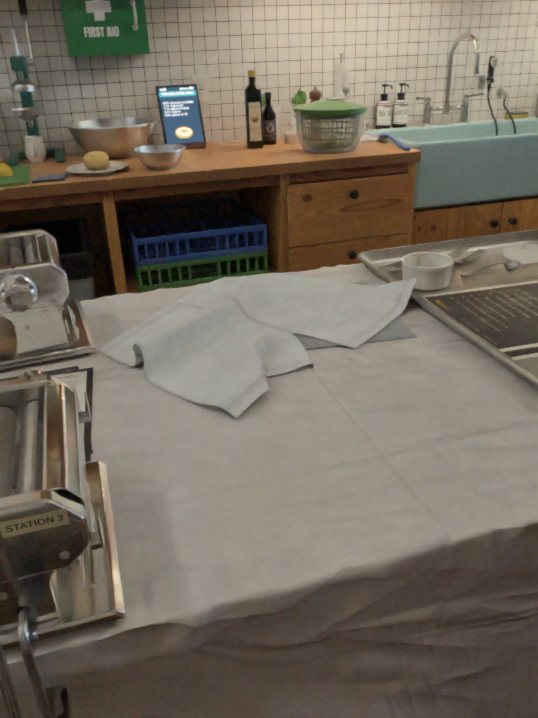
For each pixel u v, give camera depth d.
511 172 2.553
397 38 2.741
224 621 0.481
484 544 0.533
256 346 0.792
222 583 0.491
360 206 2.346
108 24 2.291
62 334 0.840
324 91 2.744
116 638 0.456
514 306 0.958
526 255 1.174
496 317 0.923
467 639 0.596
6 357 0.831
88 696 0.565
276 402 0.736
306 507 0.569
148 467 0.630
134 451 0.656
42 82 2.400
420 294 1.020
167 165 2.100
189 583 0.492
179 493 0.593
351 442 0.659
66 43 2.369
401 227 2.438
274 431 0.681
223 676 0.560
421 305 0.967
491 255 1.187
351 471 0.614
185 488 0.599
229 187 2.183
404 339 0.878
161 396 0.757
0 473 0.458
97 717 0.571
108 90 2.482
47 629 0.440
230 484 0.602
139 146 2.345
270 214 2.408
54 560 0.420
